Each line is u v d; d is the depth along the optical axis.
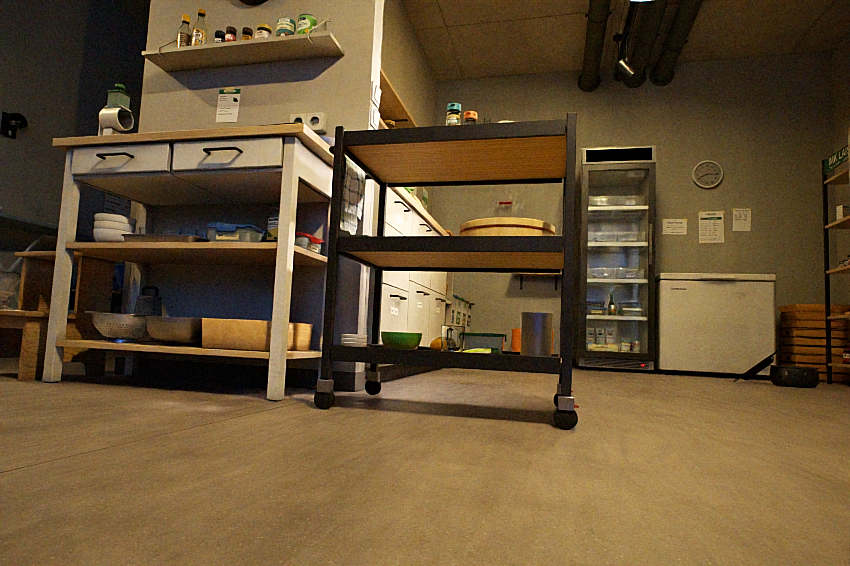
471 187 5.597
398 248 1.515
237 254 1.871
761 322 4.260
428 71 5.389
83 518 0.598
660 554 0.569
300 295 2.120
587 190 4.663
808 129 4.871
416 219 2.761
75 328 2.096
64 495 0.674
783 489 0.863
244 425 1.218
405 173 1.883
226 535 0.567
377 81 2.211
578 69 5.419
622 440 1.245
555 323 5.252
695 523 0.675
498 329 5.383
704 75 5.137
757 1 4.244
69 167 1.935
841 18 4.408
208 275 2.232
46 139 4.060
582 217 4.651
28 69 3.910
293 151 1.715
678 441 1.265
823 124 4.845
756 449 1.207
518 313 5.350
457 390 2.264
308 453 0.967
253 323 1.724
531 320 1.435
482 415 1.551
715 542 0.612
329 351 1.534
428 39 4.997
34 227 3.653
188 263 2.205
